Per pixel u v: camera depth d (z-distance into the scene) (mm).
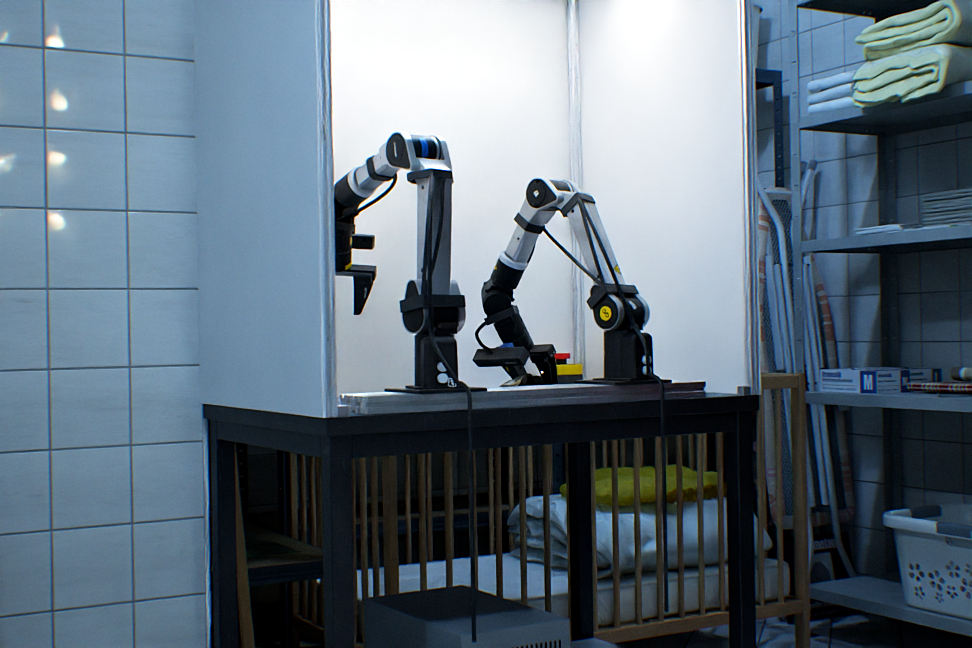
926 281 4039
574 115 3013
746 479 2512
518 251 2592
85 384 2505
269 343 2251
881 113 3881
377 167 2316
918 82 3454
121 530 2534
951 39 3424
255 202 2301
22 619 2442
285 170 2179
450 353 2191
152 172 2573
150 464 2563
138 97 2562
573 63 3014
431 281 2137
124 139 2548
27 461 2451
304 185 2111
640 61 2827
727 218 2592
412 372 2814
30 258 2459
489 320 2626
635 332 2413
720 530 3425
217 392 2486
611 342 2411
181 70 2605
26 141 2458
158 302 2575
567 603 3218
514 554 3722
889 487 4141
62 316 2485
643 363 2397
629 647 3841
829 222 4398
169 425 2582
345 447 2089
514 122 2954
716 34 2613
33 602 2452
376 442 2117
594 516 3229
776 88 4473
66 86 2495
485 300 2621
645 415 2380
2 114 2438
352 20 2754
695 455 4763
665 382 2406
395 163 2239
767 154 4660
